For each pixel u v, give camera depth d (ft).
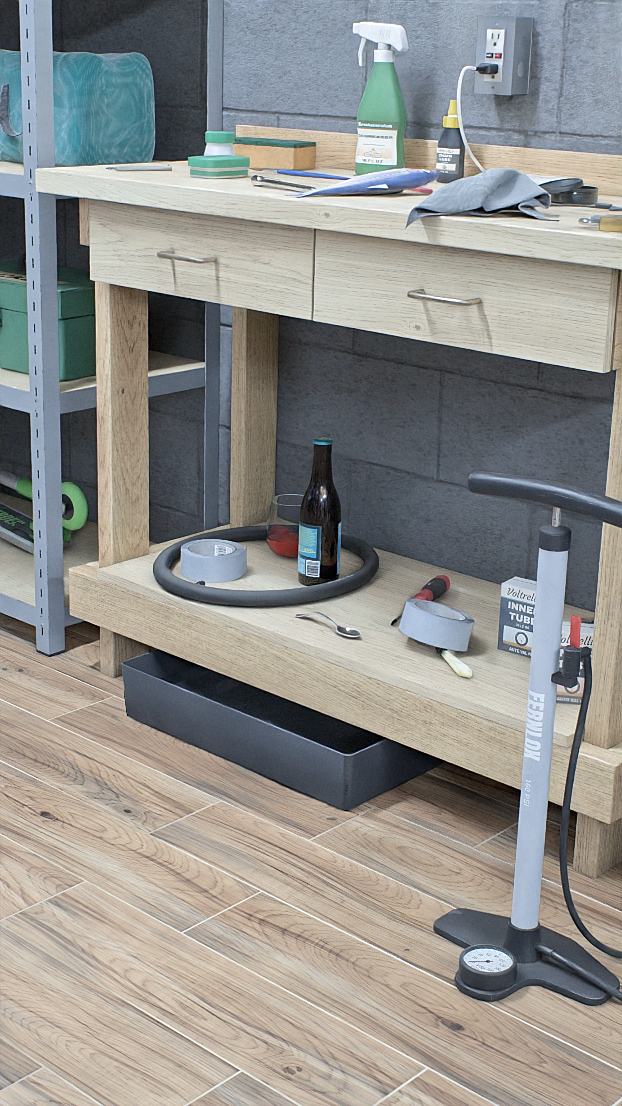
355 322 7.555
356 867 7.502
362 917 7.078
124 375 9.100
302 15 9.330
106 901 7.147
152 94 9.744
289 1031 6.256
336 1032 6.258
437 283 7.182
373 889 7.313
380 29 8.600
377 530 9.785
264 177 8.037
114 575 9.177
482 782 8.395
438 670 7.934
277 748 8.234
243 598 8.680
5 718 9.002
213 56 9.756
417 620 8.068
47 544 9.661
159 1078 5.953
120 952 6.757
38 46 8.794
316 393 9.886
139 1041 6.167
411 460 9.486
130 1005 6.392
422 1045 6.193
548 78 8.317
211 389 10.397
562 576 6.209
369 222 7.245
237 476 10.073
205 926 6.971
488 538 9.221
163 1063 6.040
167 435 10.894
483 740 7.568
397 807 8.095
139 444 9.309
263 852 7.615
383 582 9.186
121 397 9.122
